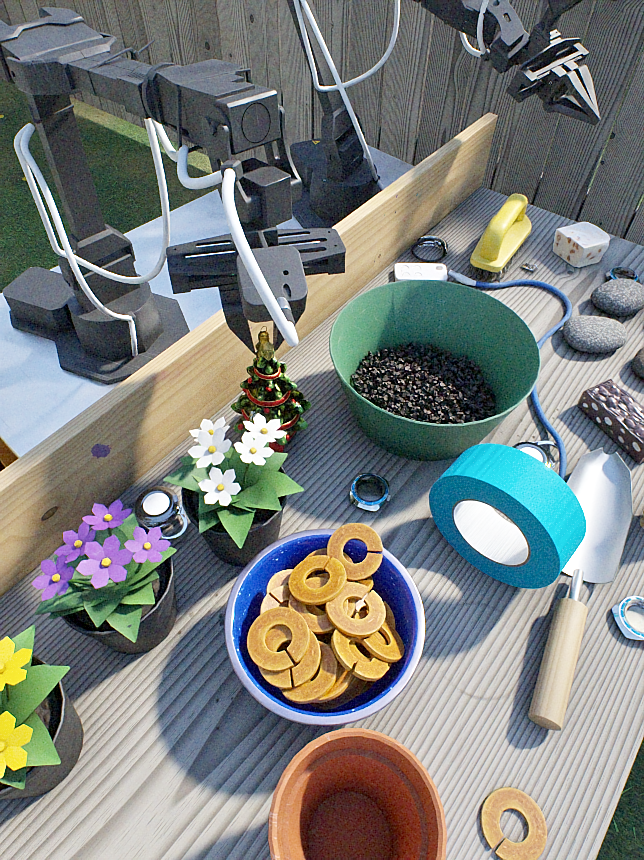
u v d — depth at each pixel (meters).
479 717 0.506
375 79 1.917
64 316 0.933
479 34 0.848
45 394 0.880
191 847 0.447
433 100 1.841
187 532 0.613
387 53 0.946
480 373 0.737
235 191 0.438
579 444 0.690
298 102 2.159
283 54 2.071
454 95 1.791
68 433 0.539
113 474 0.612
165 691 0.516
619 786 0.476
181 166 0.449
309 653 0.460
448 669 0.531
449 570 0.590
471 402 0.700
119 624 0.461
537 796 0.471
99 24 2.548
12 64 0.559
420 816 0.391
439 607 0.566
